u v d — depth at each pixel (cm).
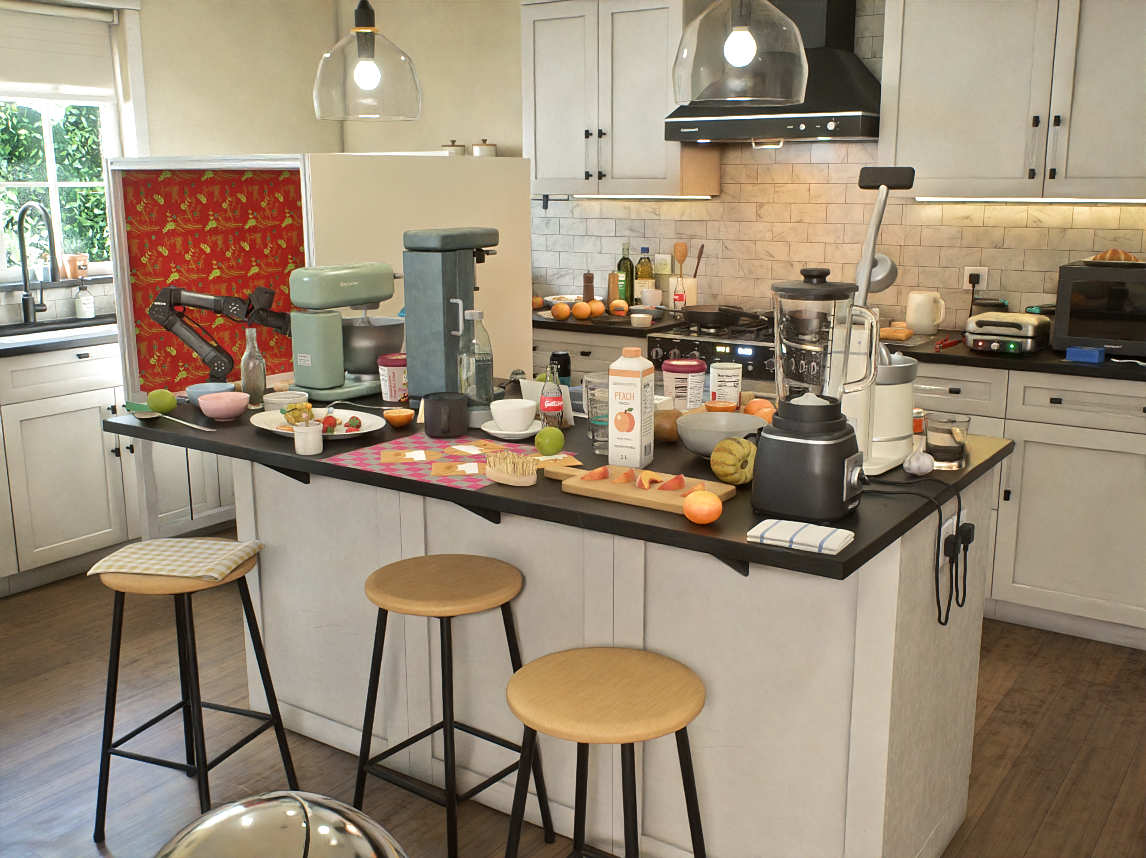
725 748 235.8
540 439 237.1
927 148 395.9
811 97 405.1
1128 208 394.2
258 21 544.1
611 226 513.5
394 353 305.6
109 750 259.3
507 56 529.7
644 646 242.6
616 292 496.4
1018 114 377.3
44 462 416.3
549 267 536.9
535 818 268.9
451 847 236.3
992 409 373.0
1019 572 378.3
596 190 474.2
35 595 419.0
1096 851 258.4
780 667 225.0
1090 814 273.3
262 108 552.1
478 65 539.9
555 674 197.6
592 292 496.8
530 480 217.1
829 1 413.7
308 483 291.9
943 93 389.6
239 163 354.0
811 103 403.6
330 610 298.4
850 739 218.1
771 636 224.9
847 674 217.0
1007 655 364.1
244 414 283.8
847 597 214.1
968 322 379.7
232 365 393.2
